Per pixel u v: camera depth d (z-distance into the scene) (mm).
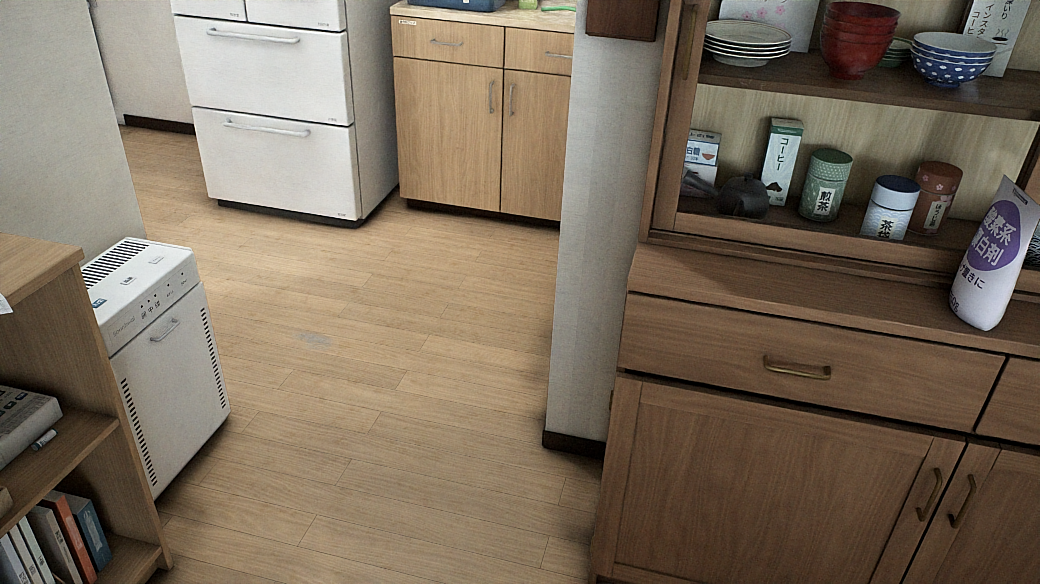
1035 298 1369
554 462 2260
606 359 2091
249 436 2305
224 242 3279
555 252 3311
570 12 3130
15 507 1419
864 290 1388
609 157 1789
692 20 1250
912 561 1566
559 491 2166
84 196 1989
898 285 1407
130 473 1726
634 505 1692
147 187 3698
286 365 2595
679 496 1644
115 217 2109
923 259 1417
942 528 1503
